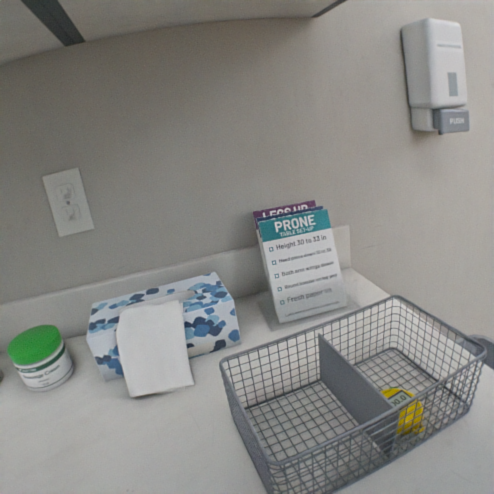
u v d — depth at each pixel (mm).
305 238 594
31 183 545
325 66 620
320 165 680
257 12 518
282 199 681
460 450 293
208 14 493
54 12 340
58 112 523
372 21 613
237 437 375
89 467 343
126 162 582
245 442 353
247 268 683
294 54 598
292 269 589
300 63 606
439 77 586
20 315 586
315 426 369
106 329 488
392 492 272
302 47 597
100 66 519
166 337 485
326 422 376
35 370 464
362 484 288
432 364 427
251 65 586
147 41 526
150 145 584
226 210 657
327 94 639
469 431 312
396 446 322
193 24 537
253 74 592
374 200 739
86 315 623
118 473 335
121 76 534
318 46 604
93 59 512
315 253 595
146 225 625
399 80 668
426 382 400
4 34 351
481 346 315
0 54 418
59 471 335
